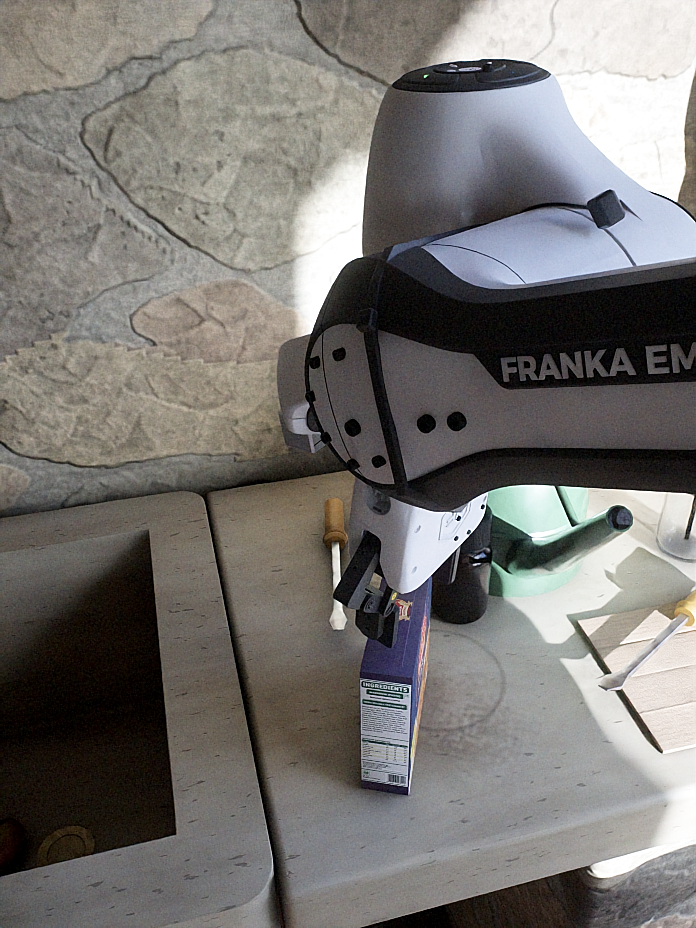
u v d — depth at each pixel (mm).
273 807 627
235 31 752
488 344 247
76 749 992
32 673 977
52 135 758
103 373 885
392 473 287
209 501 962
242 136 794
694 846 823
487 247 299
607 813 621
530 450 253
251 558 872
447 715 697
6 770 969
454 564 599
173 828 904
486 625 785
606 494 960
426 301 267
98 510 939
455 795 633
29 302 828
